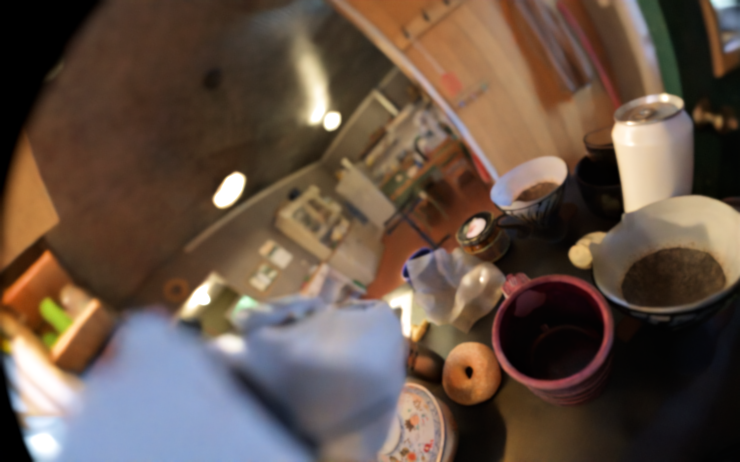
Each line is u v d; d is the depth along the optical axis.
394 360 0.055
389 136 4.019
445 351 0.308
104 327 0.312
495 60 0.783
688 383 0.079
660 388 0.096
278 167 2.698
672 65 0.108
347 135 4.147
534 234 0.276
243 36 0.577
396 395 0.056
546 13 0.482
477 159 1.272
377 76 2.864
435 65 0.839
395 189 2.491
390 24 0.675
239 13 0.419
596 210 0.205
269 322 0.059
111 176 0.398
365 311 0.074
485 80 0.866
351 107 3.277
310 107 2.094
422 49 0.777
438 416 0.177
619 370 0.132
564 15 0.505
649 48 0.339
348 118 3.693
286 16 0.669
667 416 0.081
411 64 0.831
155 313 1.119
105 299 0.632
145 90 0.321
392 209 4.791
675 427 0.071
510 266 0.313
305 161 3.620
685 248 0.087
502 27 0.641
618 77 0.649
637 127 0.080
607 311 0.098
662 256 0.105
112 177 0.408
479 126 1.071
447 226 2.667
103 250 0.520
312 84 1.685
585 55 0.638
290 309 0.070
